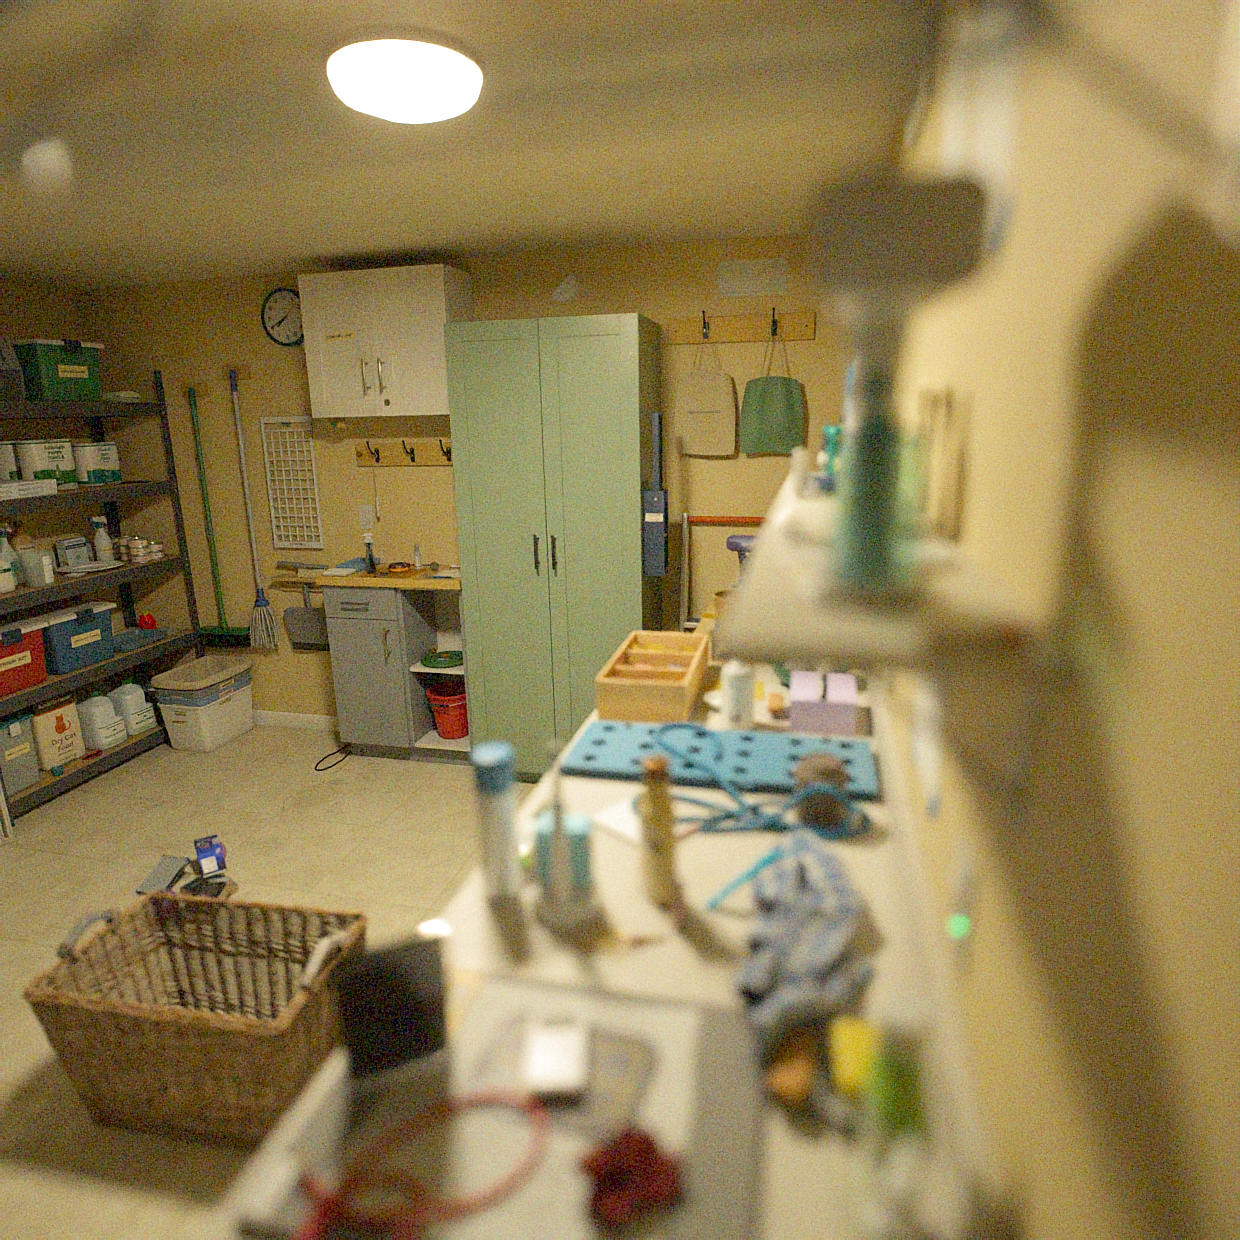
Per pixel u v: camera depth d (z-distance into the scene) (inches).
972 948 28.10
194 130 10.67
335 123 70.08
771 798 54.33
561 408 117.20
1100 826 16.60
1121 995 15.01
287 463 148.80
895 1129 22.59
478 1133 28.44
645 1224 25.01
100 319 150.43
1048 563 21.19
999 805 25.32
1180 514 13.53
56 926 99.19
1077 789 18.13
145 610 165.55
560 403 117.05
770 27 8.73
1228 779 11.59
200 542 157.93
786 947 36.33
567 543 122.35
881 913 41.54
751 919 40.90
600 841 49.28
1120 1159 14.53
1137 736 14.95
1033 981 20.68
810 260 18.76
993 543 27.82
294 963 77.90
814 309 120.90
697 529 133.84
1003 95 27.98
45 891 106.81
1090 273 18.54
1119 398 16.51
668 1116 29.01
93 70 8.74
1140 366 15.46
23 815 128.11
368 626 138.54
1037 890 20.79
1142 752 14.68
